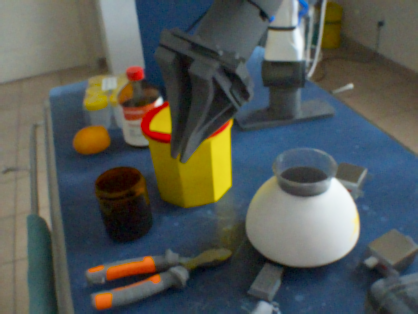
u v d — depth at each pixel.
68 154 0.848
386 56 2.918
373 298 0.370
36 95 2.988
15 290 1.536
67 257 0.615
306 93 0.993
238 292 0.543
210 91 0.377
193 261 0.576
